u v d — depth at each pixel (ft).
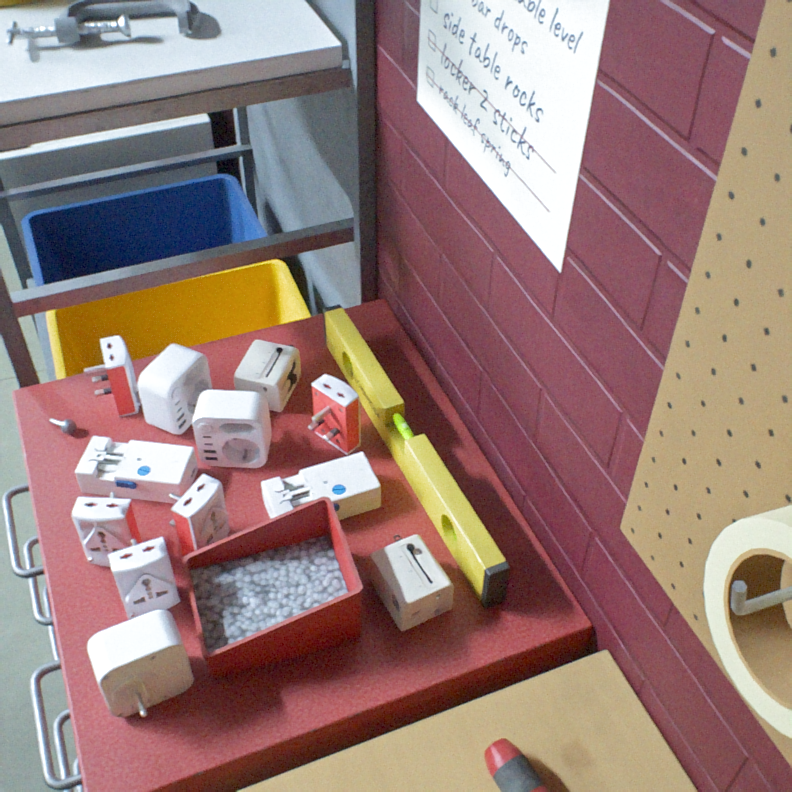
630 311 2.179
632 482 2.380
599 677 2.700
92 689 2.657
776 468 1.708
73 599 2.864
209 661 2.611
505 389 2.982
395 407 3.229
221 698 2.642
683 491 2.017
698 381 1.861
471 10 2.508
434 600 2.768
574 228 2.318
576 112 2.159
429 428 3.382
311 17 3.447
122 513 2.795
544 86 2.261
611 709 2.632
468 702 2.647
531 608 2.859
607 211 2.159
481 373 3.135
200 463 3.253
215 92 3.212
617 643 2.707
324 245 3.808
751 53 1.609
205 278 4.783
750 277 1.637
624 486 2.424
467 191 2.855
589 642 2.889
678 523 2.070
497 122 2.538
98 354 4.822
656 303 2.072
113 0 3.386
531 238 2.545
